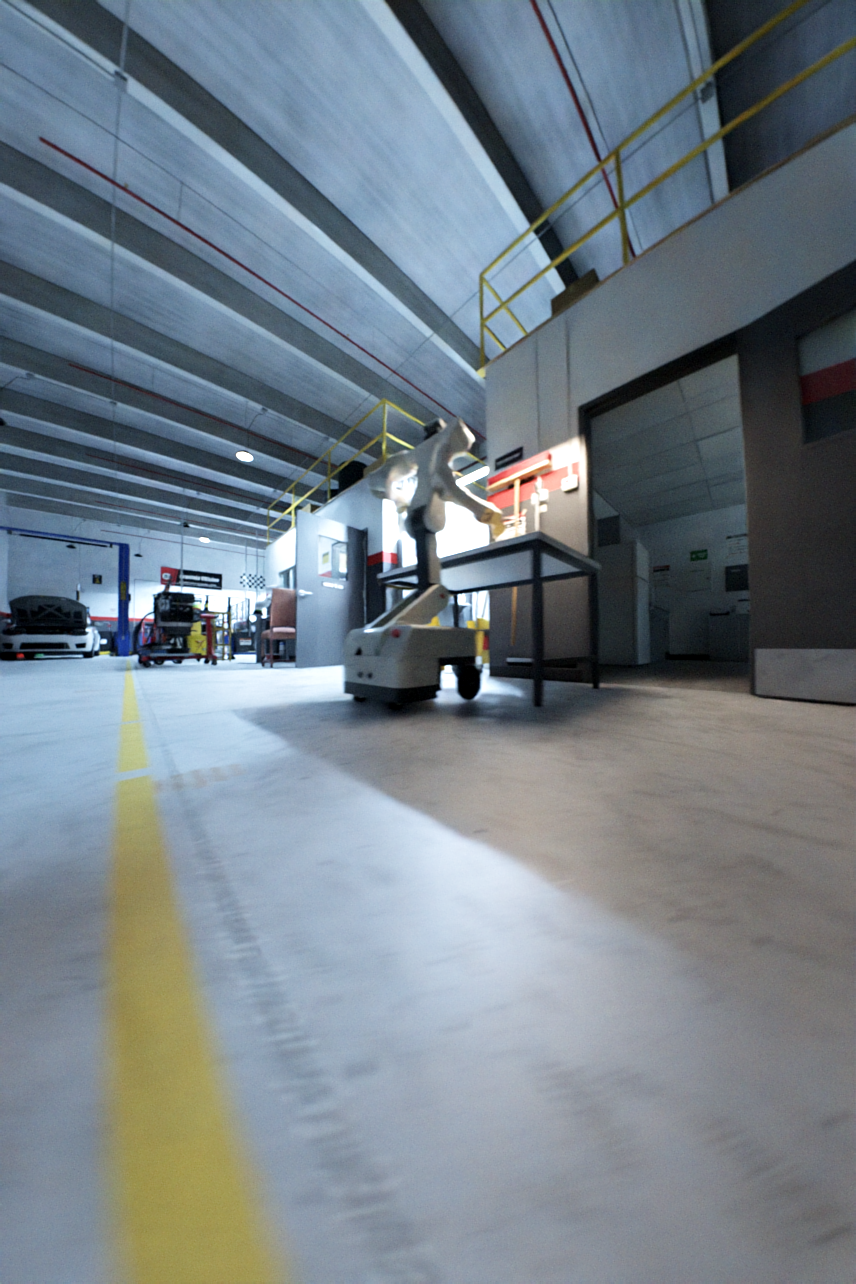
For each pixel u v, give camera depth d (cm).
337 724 118.7
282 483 995.7
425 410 751.4
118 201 360.8
